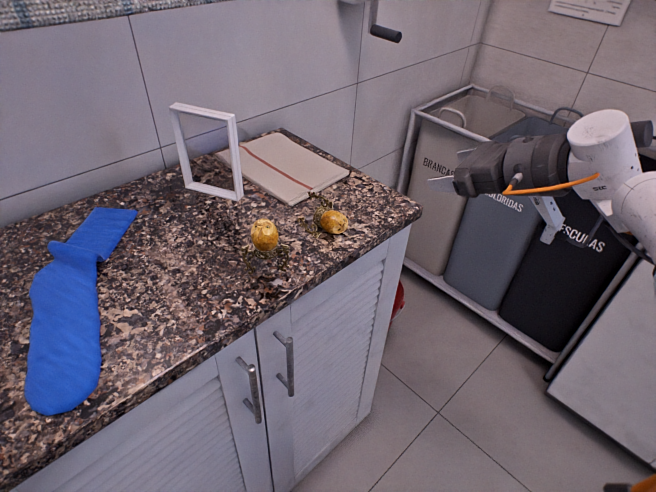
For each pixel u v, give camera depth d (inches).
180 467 28.02
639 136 21.13
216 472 32.46
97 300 23.81
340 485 48.35
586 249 48.33
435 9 50.51
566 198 47.42
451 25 54.50
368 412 54.38
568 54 54.40
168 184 33.16
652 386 43.63
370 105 50.96
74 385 19.73
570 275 51.10
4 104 25.65
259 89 38.30
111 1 14.87
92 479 22.42
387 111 54.06
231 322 23.31
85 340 21.62
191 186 32.76
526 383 59.49
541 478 50.00
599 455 52.39
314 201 32.37
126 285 24.99
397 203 32.70
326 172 35.05
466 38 58.59
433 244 65.28
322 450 48.47
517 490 48.88
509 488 49.00
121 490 24.44
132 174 33.76
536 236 52.79
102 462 22.20
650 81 49.59
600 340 45.59
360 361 42.98
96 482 22.54
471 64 63.21
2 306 23.40
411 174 63.00
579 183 21.24
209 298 24.54
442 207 60.97
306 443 43.68
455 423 54.57
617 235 20.95
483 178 25.59
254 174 34.28
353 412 49.97
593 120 20.75
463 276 63.77
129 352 21.57
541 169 22.65
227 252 27.57
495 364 61.61
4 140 26.57
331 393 41.42
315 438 45.06
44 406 18.90
